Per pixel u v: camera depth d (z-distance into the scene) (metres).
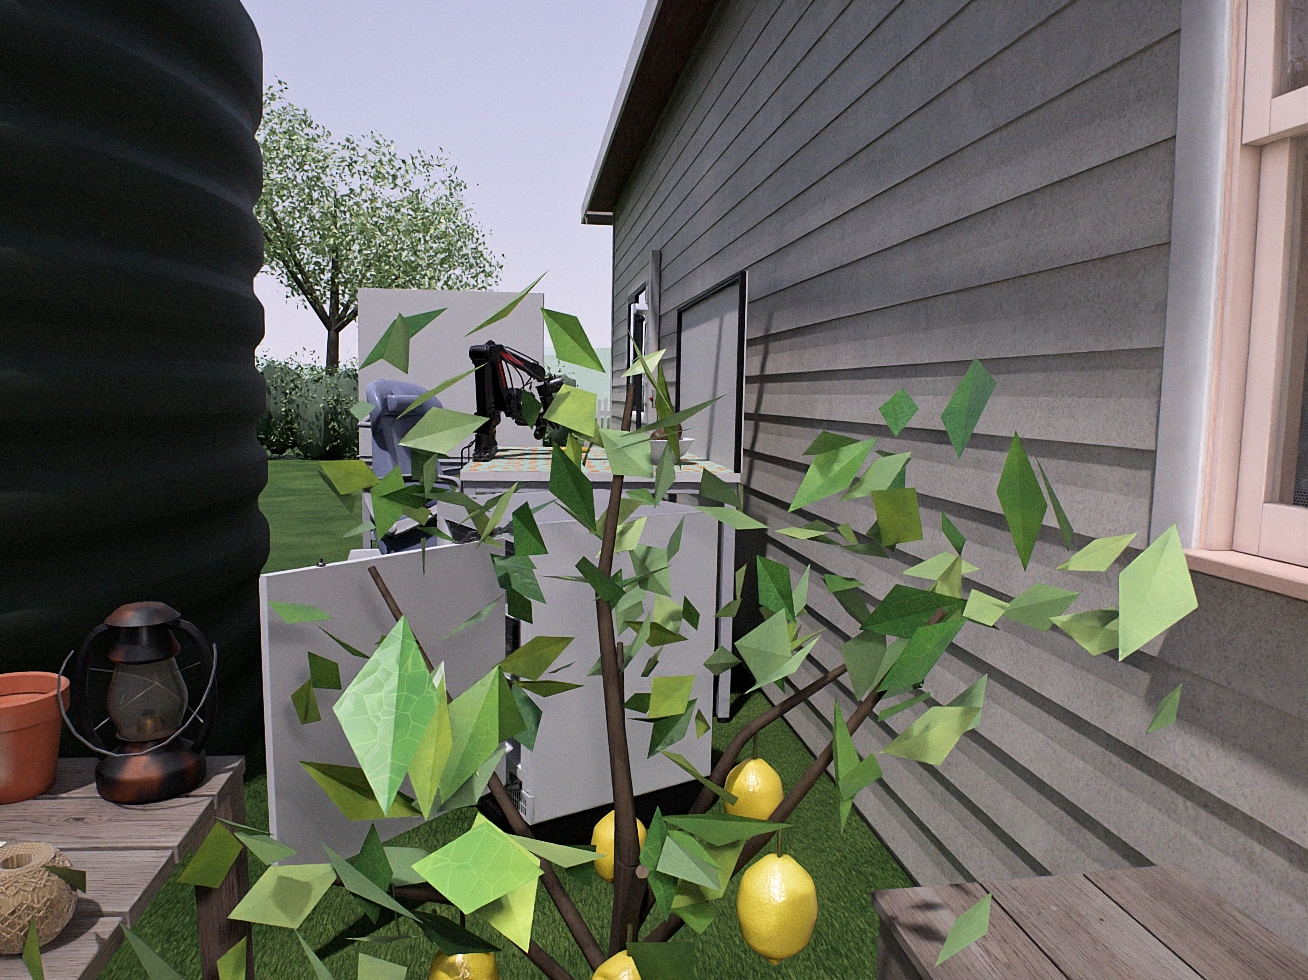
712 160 4.328
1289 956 0.947
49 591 1.950
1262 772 1.071
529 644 0.755
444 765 0.408
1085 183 1.436
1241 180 1.108
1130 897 1.075
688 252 4.985
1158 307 1.266
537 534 0.579
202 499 2.422
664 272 5.837
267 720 1.584
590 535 2.110
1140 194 1.303
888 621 0.606
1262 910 1.059
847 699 2.513
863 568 2.399
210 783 0.866
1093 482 1.421
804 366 2.901
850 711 2.489
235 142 2.571
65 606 1.968
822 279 2.741
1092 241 1.414
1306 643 1.013
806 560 2.890
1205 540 1.171
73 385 1.959
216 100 2.432
